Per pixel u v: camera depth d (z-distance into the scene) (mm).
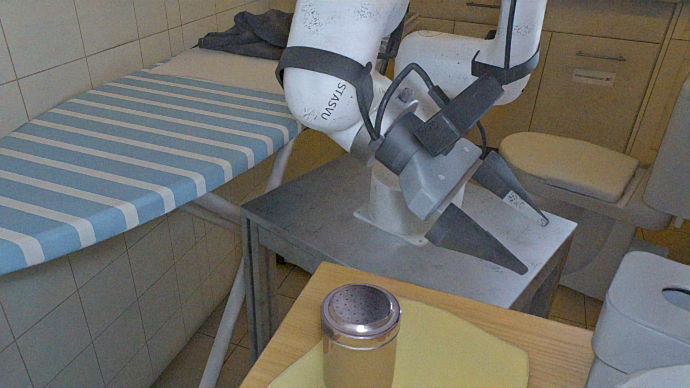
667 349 384
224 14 1376
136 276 1250
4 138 704
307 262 757
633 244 1714
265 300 895
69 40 928
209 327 1606
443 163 455
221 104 846
